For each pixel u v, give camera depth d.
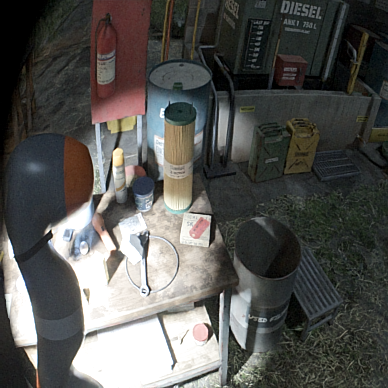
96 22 1.433
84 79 3.270
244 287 1.634
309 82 4.470
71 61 3.500
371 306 2.516
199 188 1.460
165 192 1.257
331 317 2.203
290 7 2.841
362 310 2.459
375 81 4.179
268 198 2.958
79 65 3.486
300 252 1.762
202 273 1.160
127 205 1.213
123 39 1.661
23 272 0.285
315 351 2.084
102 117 1.837
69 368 0.407
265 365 1.885
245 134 3.029
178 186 1.237
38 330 0.316
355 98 3.675
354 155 4.049
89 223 1.055
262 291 1.611
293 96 3.133
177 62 2.301
